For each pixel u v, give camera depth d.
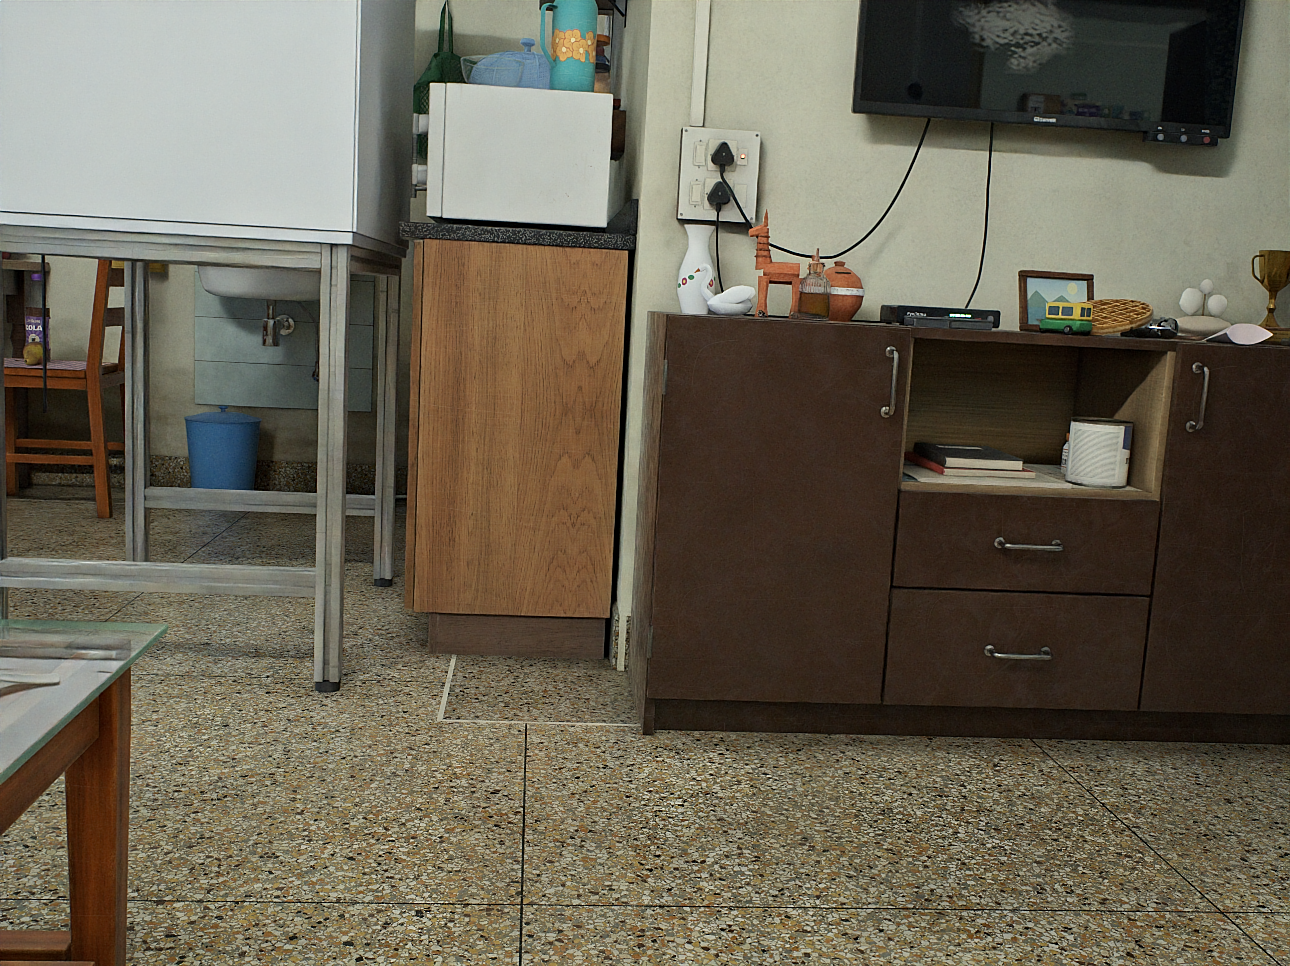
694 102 2.427
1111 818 1.957
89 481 4.439
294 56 2.170
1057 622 2.228
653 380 2.286
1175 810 2.003
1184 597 2.241
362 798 1.877
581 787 1.965
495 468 2.580
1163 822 1.952
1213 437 2.202
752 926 1.555
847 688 2.213
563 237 2.520
